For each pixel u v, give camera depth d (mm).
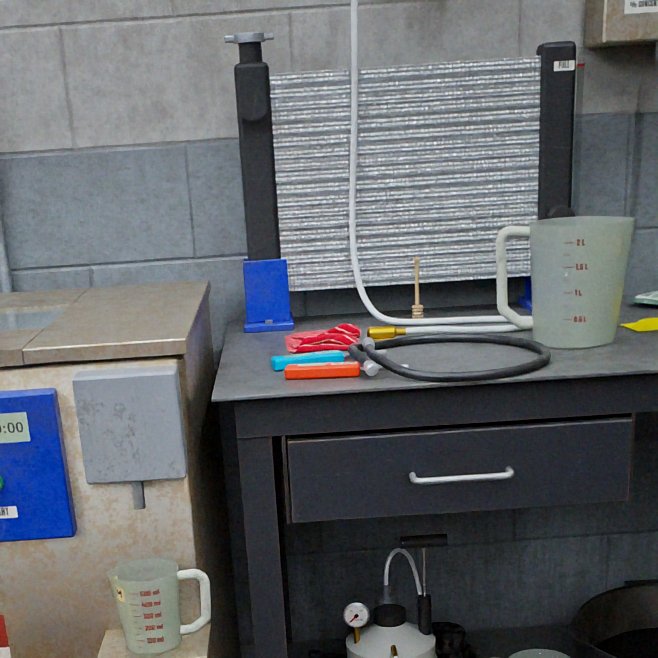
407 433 1631
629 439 1639
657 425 2309
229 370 1752
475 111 1958
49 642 1729
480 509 1677
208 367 2000
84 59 2018
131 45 2011
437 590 2445
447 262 2058
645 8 1889
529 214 2026
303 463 1643
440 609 2463
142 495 1592
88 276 2168
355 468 1648
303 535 2388
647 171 2113
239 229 2139
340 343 1842
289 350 1859
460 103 1952
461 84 1939
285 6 1991
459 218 2027
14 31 1998
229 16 1996
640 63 2040
